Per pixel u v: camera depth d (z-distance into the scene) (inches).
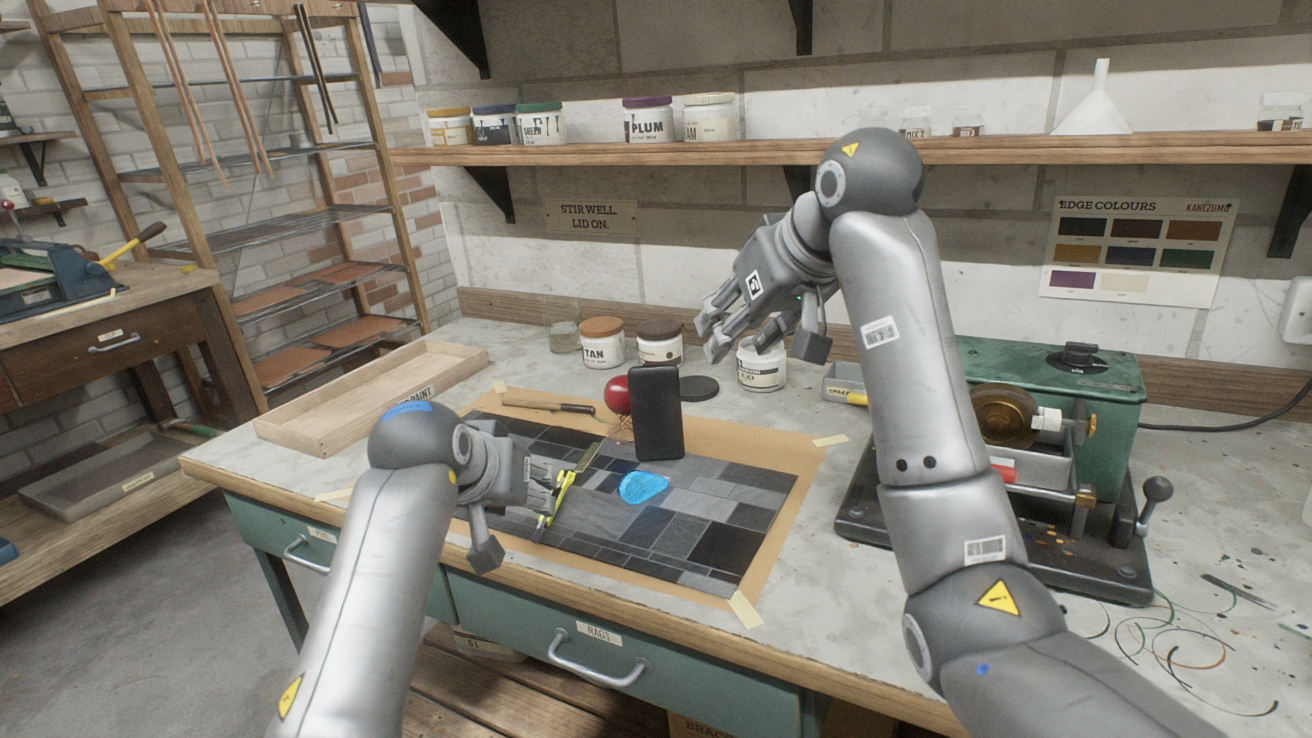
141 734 62.22
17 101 86.21
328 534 37.08
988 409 27.60
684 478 34.60
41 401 92.32
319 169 123.83
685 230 48.27
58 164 90.74
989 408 27.56
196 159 105.83
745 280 22.00
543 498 26.55
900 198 17.27
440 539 18.08
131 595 79.89
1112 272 37.30
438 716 52.68
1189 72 32.53
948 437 16.63
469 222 57.22
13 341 67.49
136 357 78.41
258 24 110.15
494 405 44.03
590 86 46.94
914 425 16.83
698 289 49.78
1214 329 36.34
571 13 45.38
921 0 36.18
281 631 72.83
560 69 47.46
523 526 31.88
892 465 17.26
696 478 34.52
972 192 38.90
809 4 38.48
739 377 43.51
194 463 40.18
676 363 46.84
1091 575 25.07
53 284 73.58
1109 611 24.93
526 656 56.95
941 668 15.55
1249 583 25.69
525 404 43.19
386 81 134.89
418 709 53.40
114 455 91.62
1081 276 38.07
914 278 16.91
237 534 89.49
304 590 78.54
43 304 73.05
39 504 80.46
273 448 40.87
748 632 25.22
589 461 36.60
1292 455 32.94
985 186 38.47
